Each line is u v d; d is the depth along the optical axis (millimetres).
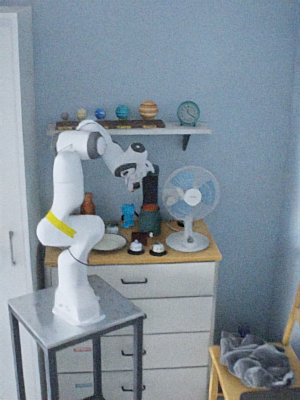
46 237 2155
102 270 2642
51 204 2998
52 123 2828
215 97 2882
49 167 2926
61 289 2268
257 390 2354
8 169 2288
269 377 2450
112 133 2721
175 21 2727
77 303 2219
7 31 2096
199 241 2756
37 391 2645
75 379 2848
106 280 2663
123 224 2960
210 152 2985
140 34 2733
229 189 3070
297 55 2815
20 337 2573
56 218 2150
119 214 3058
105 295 2423
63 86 2785
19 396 2528
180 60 2798
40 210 3004
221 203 3095
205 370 2909
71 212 2675
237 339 2758
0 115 2207
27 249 2380
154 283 2695
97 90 2810
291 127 2940
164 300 2733
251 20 2760
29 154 2467
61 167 2119
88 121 2274
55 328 2185
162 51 2773
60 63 2744
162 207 3068
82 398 2896
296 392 2338
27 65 2424
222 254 3207
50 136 2868
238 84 2870
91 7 2664
